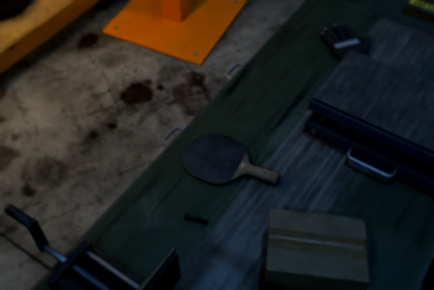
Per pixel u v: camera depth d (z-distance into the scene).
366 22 1.742
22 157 2.104
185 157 1.394
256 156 1.403
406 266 1.205
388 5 1.795
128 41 2.534
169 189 1.340
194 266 1.208
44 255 1.838
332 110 1.334
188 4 2.597
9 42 2.204
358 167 1.378
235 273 1.196
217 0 2.706
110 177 2.039
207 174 1.354
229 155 1.388
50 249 1.198
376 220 1.279
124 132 2.180
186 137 1.447
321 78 1.584
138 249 1.237
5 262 1.824
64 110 2.259
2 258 1.834
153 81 2.364
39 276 1.791
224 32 2.561
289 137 1.442
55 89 2.338
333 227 1.165
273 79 1.584
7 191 2.005
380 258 1.218
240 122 1.479
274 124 1.473
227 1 2.700
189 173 1.371
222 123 1.477
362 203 1.309
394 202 1.311
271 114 1.496
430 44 1.669
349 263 1.112
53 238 1.878
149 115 2.238
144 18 2.621
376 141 1.351
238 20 2.625
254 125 1.471
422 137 1.265
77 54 2.479
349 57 1.440
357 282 1.095
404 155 1.341
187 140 1.440
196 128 1.466
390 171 1.359
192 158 1.390
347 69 1.413
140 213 1.297
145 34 2.546
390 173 1.364
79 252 1.177
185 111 2.250
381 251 1.228
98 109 2.261
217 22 2.597
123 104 2.278
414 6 1.789
